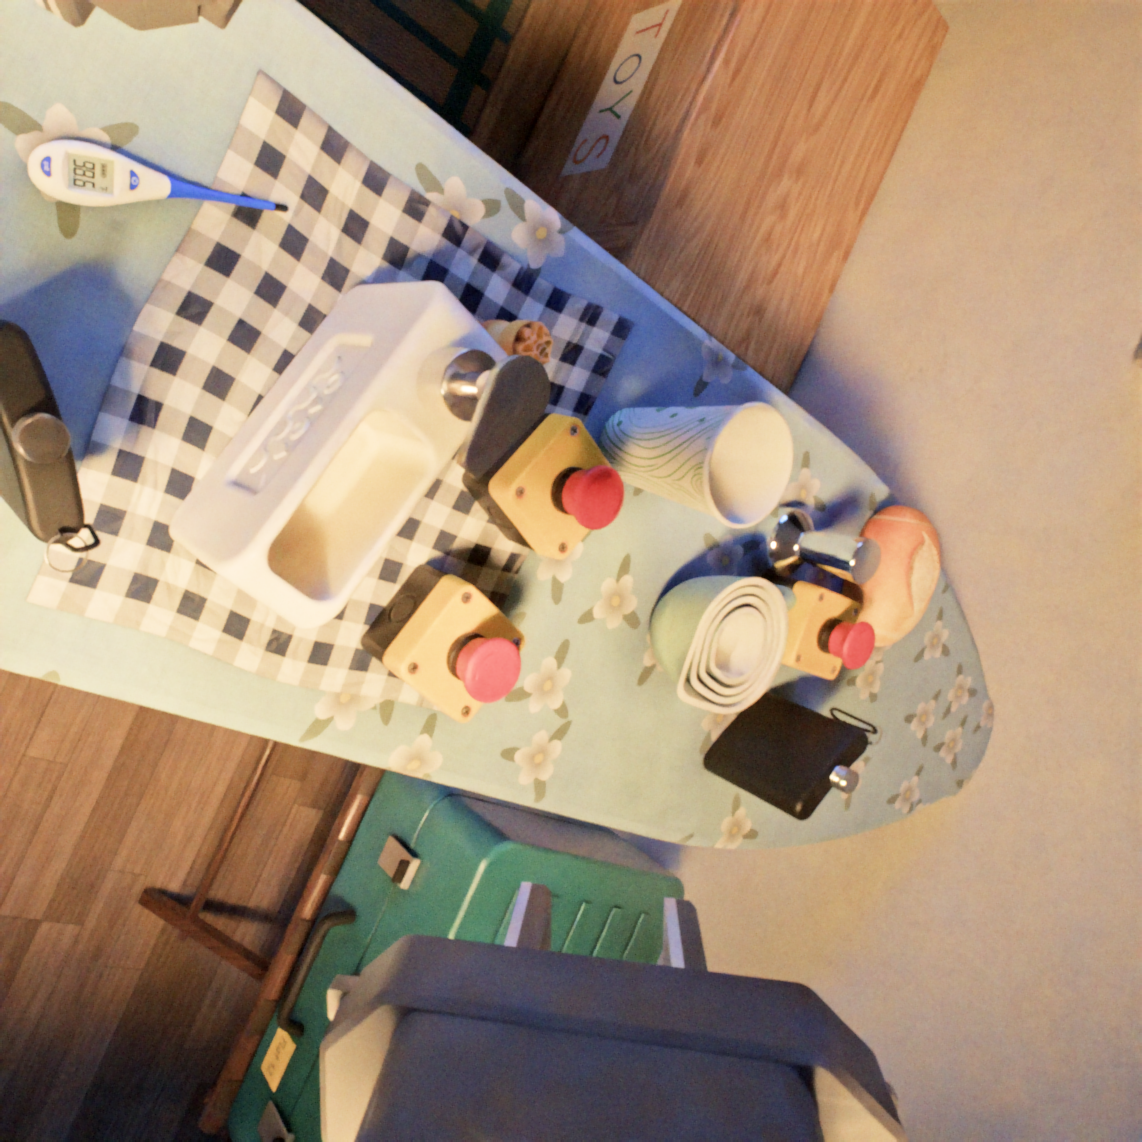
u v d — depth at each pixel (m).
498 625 0.547
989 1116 0.921
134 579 0.482
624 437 0.608
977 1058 0.946
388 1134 0.158
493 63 1.533
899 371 1.319
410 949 0.209
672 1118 0.161
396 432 0.446
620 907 1.066
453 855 0.973
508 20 1.531
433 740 0.610
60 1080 1.504
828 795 0.876
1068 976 0.914
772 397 0.717
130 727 1.443
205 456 0.488
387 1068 0.176
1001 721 1.047
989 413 1.193
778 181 1.323
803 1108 0.164
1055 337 1.164
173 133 0.448
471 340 0.429
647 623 0.695
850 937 1.084
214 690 0.520
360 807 1.128
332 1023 0.203
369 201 0.507
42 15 0.409
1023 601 1.077
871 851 1.103
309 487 0.400
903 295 1.361
